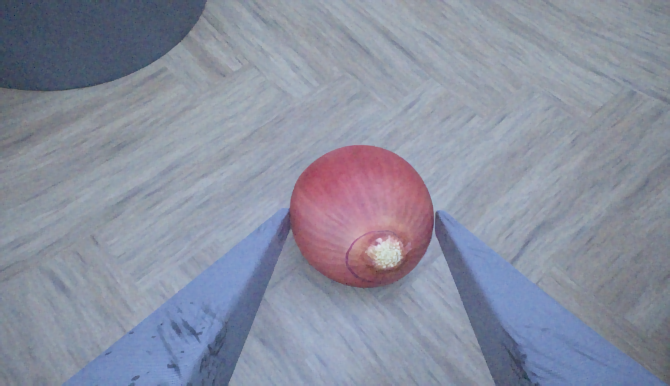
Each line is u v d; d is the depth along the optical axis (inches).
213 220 8.96
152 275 8.39
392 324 8.22
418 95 10.75
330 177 6.56
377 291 8.48
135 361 3.25
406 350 8.03
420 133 10.24
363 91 10.71
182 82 10.51
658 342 8.43
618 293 8.77
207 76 10.64
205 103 10.28
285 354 7.88
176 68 10.69
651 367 8.24
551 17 12.15
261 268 5.14
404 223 6.17
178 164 9.51
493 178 9.79
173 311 3.92
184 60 10.82
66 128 9.75
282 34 11.40
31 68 9.42
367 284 6.75
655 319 8.61
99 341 7.84
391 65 11.14
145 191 9.17
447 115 10.52
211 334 3.59
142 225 8.83
